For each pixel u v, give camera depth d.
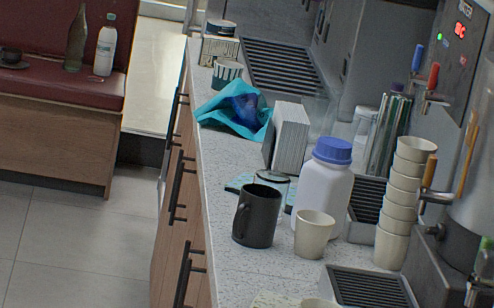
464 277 2.052
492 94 2.007
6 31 5.076
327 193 2.396
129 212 4.892
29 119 4.839
